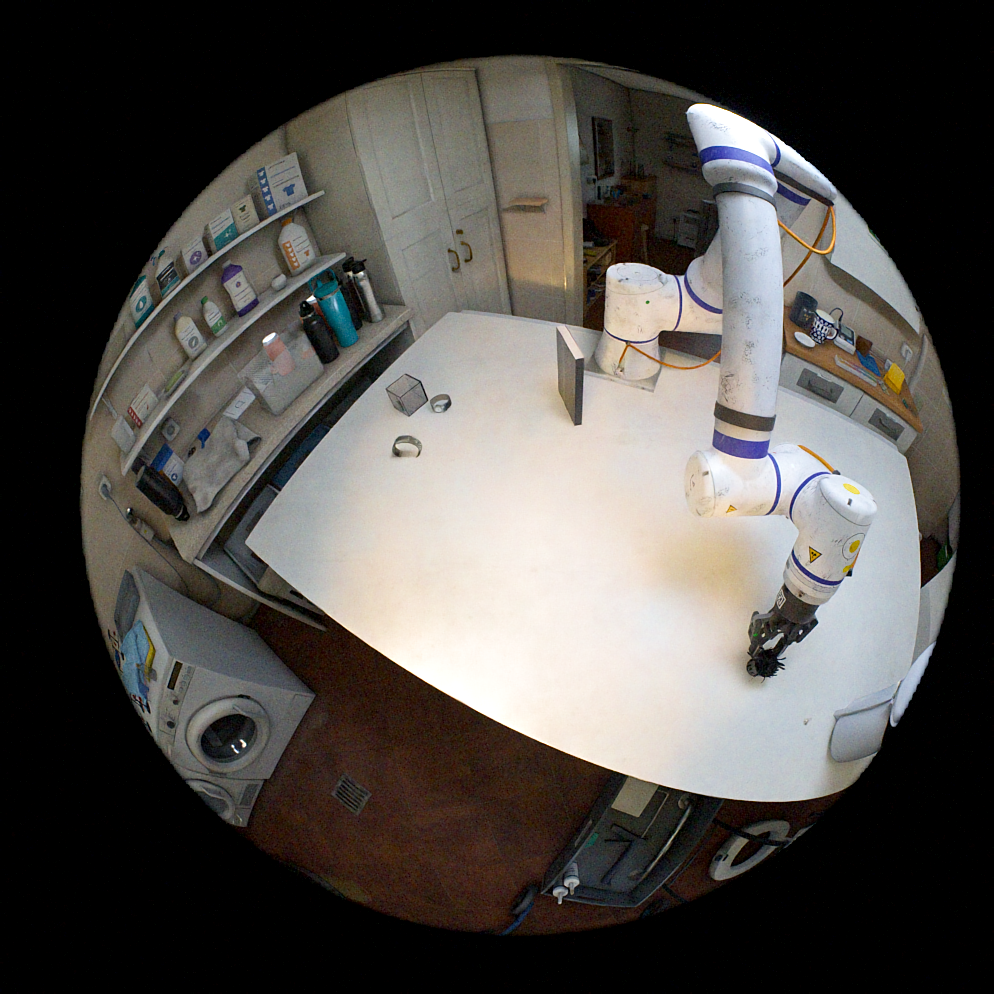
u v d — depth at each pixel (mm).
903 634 457
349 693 1305
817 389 1044
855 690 444
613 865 780
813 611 406
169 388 723
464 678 600
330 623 1487
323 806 994
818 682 487
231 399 1102
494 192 1363
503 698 574
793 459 442
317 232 1078
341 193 874
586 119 1752
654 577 666
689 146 2383
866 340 921
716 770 447
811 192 242
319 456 943
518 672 598
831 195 204
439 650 632
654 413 897
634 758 490
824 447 785
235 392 1126
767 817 769
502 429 914
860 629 515
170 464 831
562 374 874
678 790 950
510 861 874
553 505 778
